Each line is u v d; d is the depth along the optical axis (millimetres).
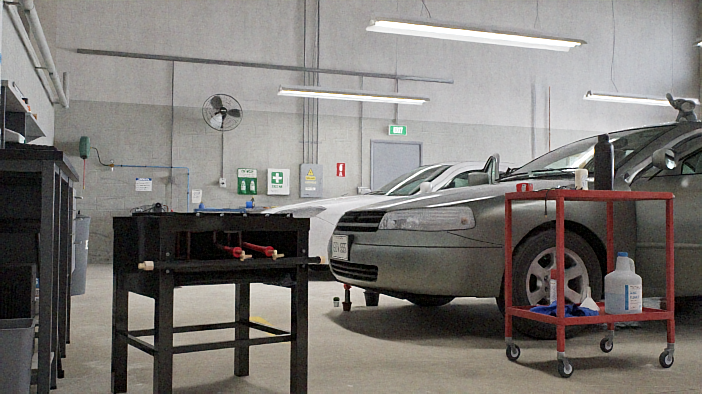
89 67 10515
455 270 3819
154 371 2301
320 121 11738
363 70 12033
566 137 13427
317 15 11778
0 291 2465
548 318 3052
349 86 11935
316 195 11535
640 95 12491
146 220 2398
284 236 2767
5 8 5336
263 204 11360
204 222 2375
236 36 11294
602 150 3178
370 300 5437
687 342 3894
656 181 4123
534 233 3946
